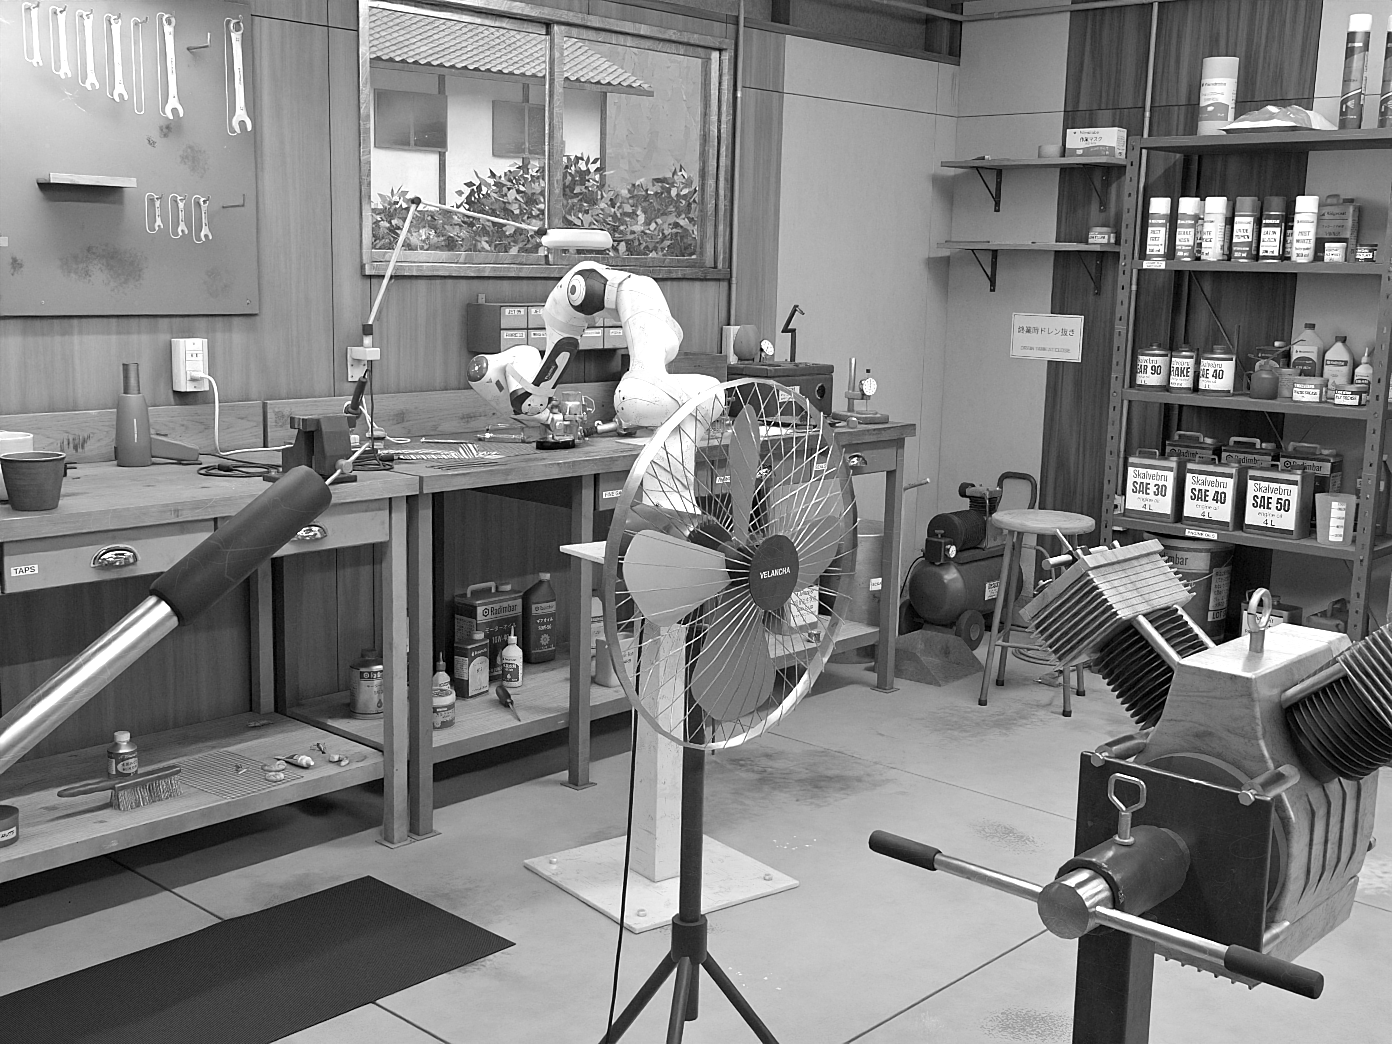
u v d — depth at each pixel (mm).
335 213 4125
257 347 4007
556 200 4710
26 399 3594
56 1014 2897
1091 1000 1667
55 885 3478
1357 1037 2938
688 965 2263
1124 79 5645
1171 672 1871
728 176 5201
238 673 4090
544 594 4626
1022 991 3079
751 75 5232
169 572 675
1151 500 5302
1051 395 5971
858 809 4065
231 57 3838
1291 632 1943
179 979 3041
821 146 5546
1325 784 1801
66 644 3739
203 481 3457
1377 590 5235
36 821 3303
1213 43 5415
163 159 3744
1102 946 1651
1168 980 3145
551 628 4659
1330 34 5155
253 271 3955
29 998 2956
